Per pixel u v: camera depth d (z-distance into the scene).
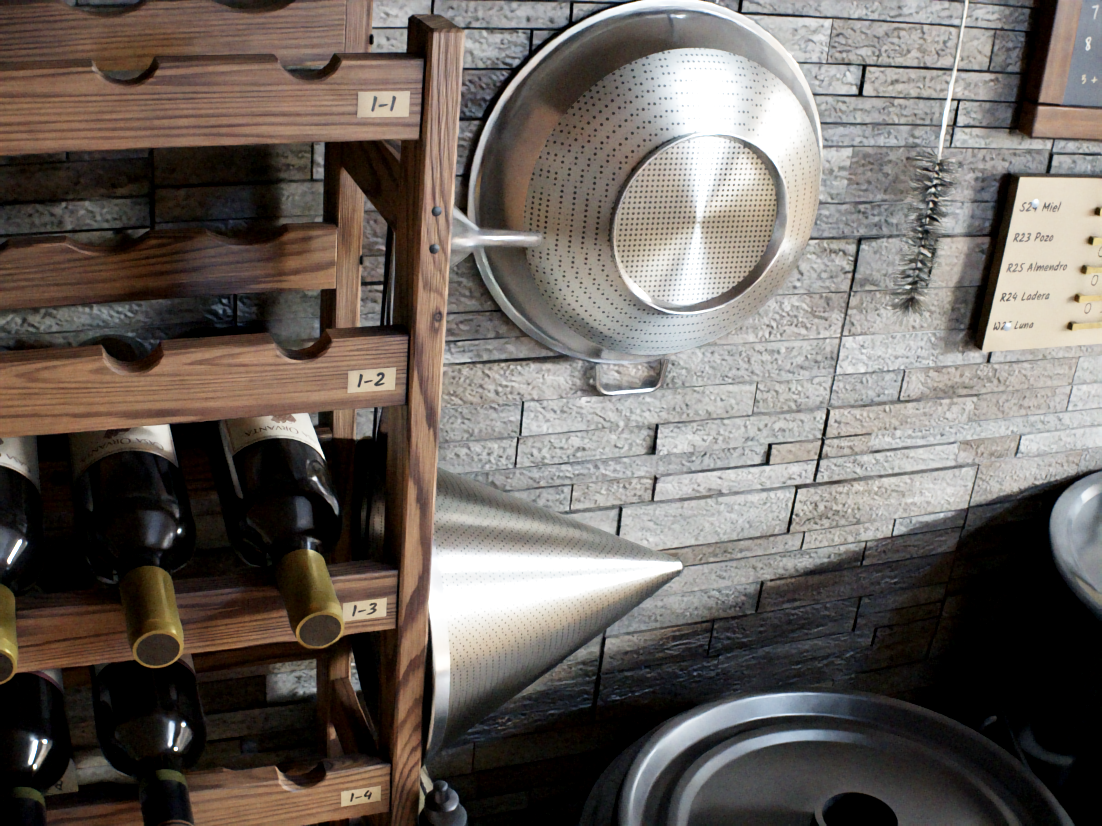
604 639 1.300
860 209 1.178
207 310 1.016
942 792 1.139
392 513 0.860
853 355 1.251
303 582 0.802
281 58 0.871
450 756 1.299
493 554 0.947
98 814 0.860
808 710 1.226
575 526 1.032
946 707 1.534
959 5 1.119
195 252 0.911
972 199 1.219
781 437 1.261
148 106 0.673
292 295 1.031
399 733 0.911
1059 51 1.143
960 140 1.181
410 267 0.773
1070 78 1.169
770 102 1.017
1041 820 1.102
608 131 0.980
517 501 1.015
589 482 1.212
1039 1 1.145
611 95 0.978
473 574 0.927
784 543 1.323
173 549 0.820
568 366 1.146
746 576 1.324
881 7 1.094
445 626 0.900
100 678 0.917
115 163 0.942
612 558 1.032
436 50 0.710
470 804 1.337
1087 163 1.244
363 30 0.891
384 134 0.724
